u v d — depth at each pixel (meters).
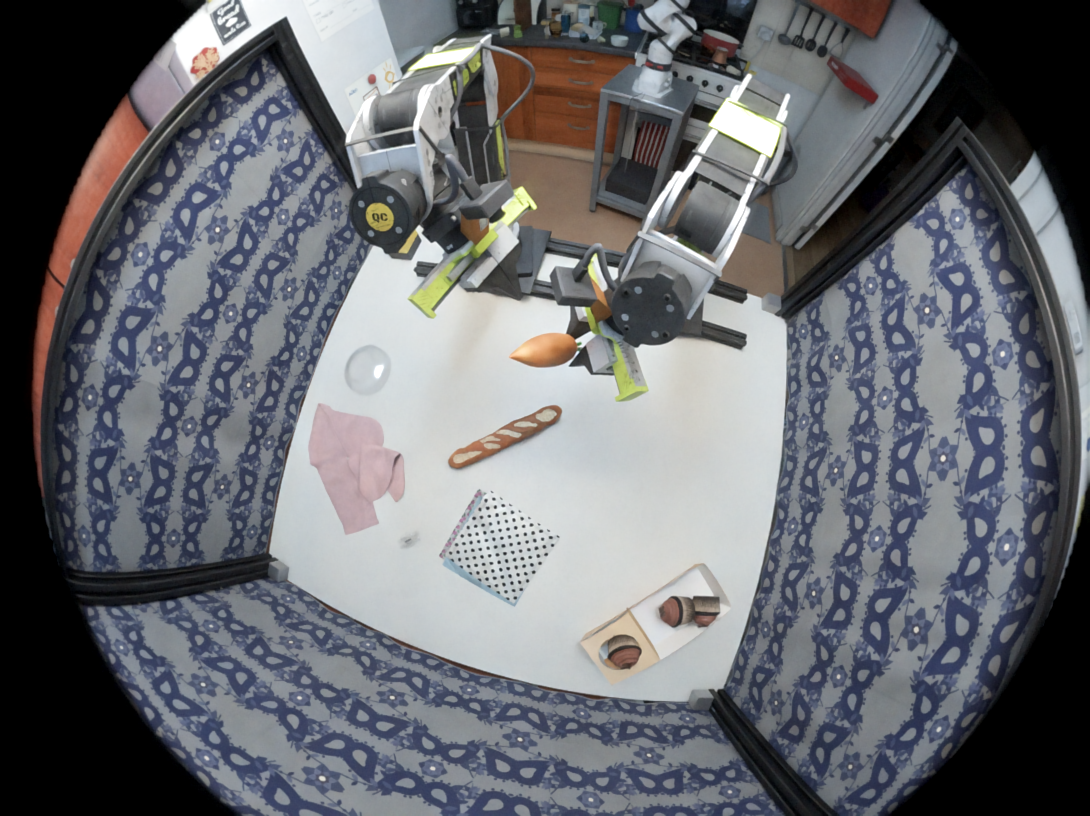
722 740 0.369
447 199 0.253
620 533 0.605
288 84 0.303
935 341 0.281
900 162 1.700
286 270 0.519
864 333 0.439
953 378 0.246
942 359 0.268
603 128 1.287
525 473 0.632
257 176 0.362
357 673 0.388
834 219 2.003
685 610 0.513
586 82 1.368
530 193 1.940
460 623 0.554
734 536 0.600
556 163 2.023
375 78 0.533
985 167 0.113
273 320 0.522
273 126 0.335
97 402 0.157
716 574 0.581
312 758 0.172
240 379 0.468
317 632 0.442
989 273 0.173
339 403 0.662
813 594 0.409
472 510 0.611
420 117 0.189
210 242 0.322
